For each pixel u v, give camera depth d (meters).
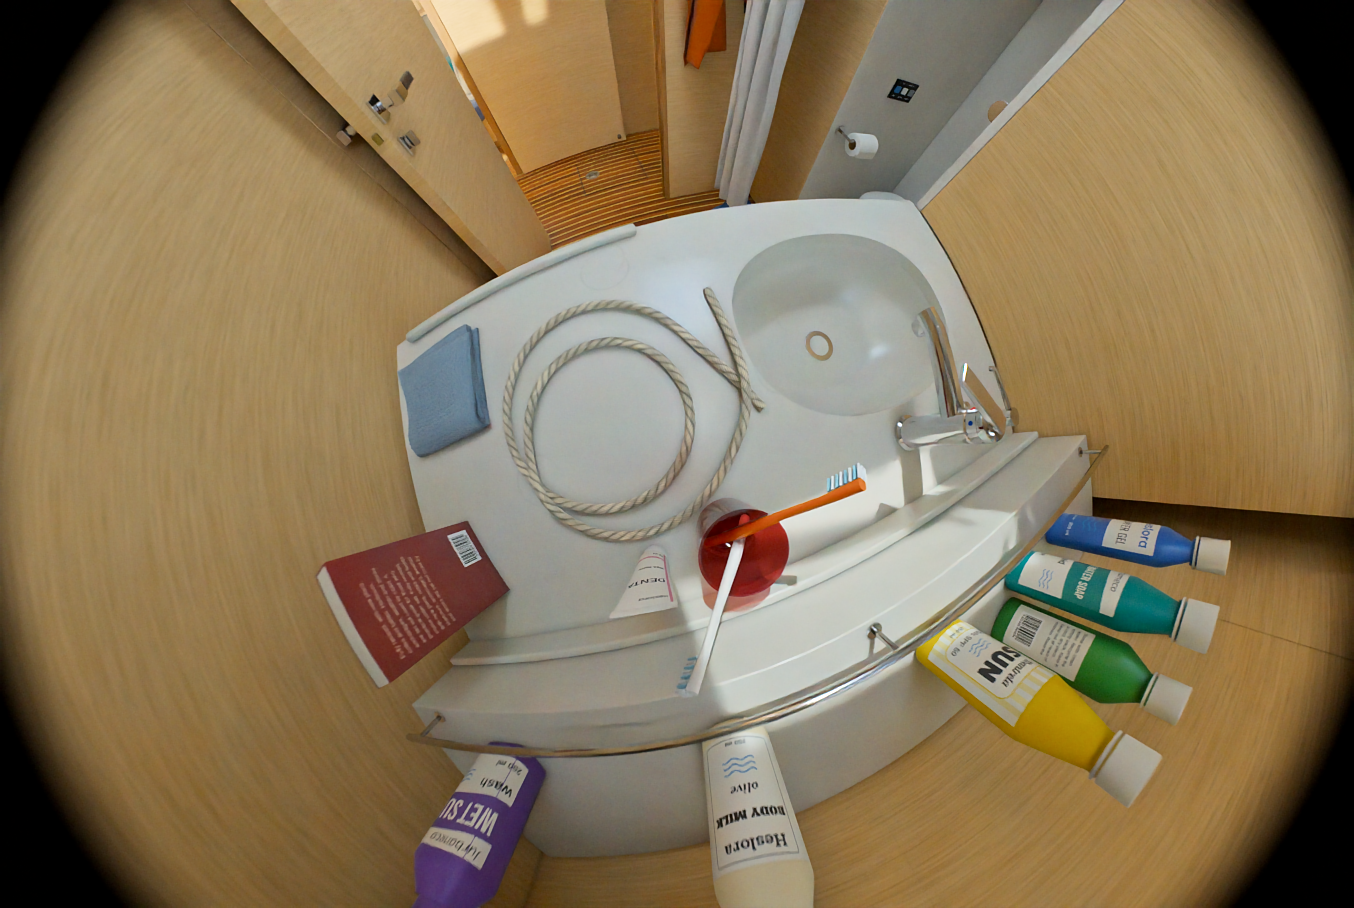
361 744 0.098
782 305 0.437
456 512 0.301
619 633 0.261
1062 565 0.116
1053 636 0.102
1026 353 0.246
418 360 0.285
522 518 0.301
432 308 0.426
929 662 0.146
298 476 0.148
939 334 0.204
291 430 0.146
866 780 0.160
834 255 0.369
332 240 0.185
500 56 0.509
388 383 0.302
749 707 0.166
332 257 0.191
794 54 0.437
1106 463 0.149
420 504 0.301
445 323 0.311
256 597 0.077
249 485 0.095
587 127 1.086
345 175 0.177
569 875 0.128
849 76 0.370
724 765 0.123
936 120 0.450
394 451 0.295
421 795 0.111
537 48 0.539
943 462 0.303
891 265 0.349
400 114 0.186
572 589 0.298
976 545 0.172
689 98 0.669
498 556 0.299
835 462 0.303
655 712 0.166
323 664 0.109
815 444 0.304
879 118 0.496
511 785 0.121
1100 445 0.156
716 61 0.518
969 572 0.169
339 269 0.206
